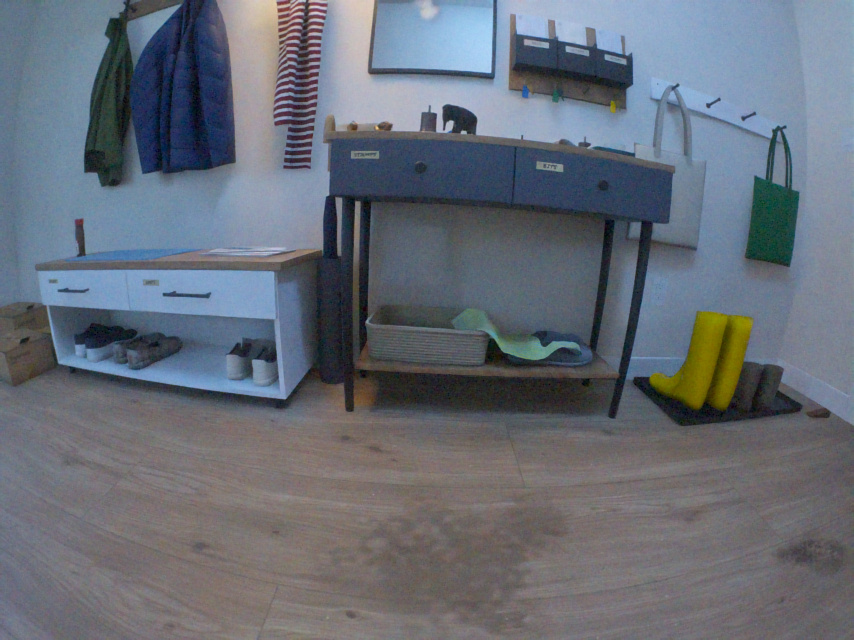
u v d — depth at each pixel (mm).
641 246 964
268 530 611
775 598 382
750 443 897
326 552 582
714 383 1074
